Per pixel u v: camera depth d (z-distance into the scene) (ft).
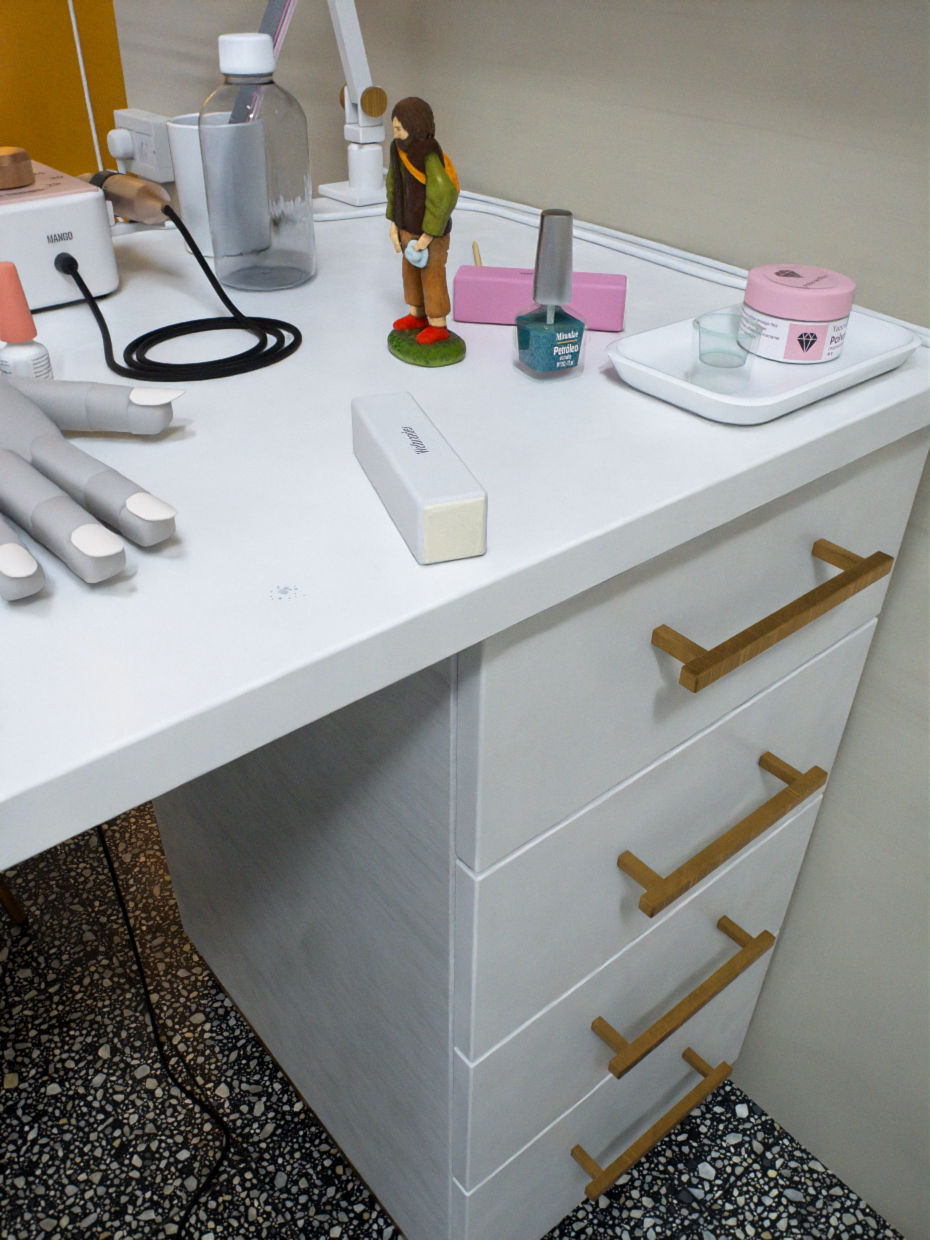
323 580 1.082
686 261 2.155
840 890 2.523
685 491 1.268
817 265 1.950
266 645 0.984
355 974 2.107
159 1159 2.970
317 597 1.055
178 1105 3.114
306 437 1.379
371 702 1.545
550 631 1.323
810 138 1.861
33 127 5.029
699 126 2.039
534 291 1.503
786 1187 2.932
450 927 1.628
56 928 3.660
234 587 1.067
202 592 1.059
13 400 1.265
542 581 1.151
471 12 2.410
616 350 1.535
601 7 2.113
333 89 2.955
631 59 2.105
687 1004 2.121
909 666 2.123
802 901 2.649
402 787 1.570
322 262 2.094
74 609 1.028
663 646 1.488
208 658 0.965
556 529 1.181
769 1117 3.115
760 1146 3.037
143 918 3.710
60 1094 3.129
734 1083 3.208
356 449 1.309
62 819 0.858
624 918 1.940
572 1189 2.585
